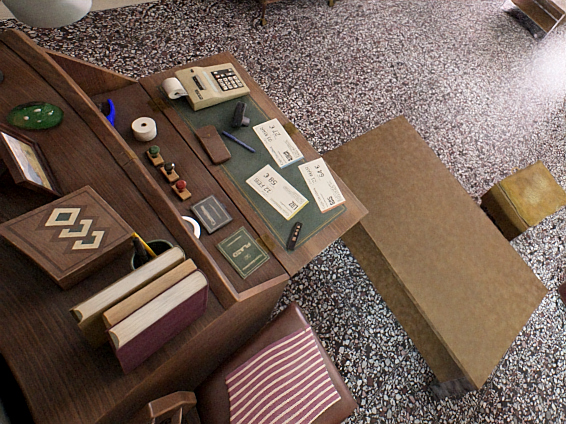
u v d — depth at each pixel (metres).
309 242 1.406
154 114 1.471
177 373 1.097
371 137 2.171
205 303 0.880
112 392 0.840
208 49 2.646
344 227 1.487
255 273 1.285
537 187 2.540
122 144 1.070
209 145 1.457
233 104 1.618
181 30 2.655
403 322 1.935
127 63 2.372
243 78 1.711
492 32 4.123
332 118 2.691
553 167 3.242
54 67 1.134
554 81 4.012
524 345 2.265
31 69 1.137
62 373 0.841
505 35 4.184
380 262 2.066
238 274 1.266
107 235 0.904
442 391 1.856
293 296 1.967
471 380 1.649
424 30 3.692
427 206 2.046
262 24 2.925
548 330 2.375
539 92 3.799
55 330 0.865
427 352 1.897
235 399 1.317
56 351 0.852
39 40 2.285
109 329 0.716
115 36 2.450
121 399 0.839
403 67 3.273
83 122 1.093
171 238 1.002
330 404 1.392
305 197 1.498
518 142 3.262
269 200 1.440
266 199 1.438
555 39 4.540
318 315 1.959
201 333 0.926
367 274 2.005
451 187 2.177
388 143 2.191
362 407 1.815
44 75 1.129
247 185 1.443
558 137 3.499
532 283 2.015
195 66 1.657
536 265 2.615
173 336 0.893
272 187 1.472
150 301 0.748
